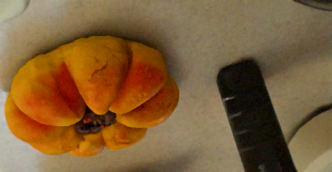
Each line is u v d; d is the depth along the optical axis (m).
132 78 0.546
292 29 0.597
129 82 0.547
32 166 0.666
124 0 0.529
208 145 0.706
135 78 0.546
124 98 0.553
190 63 0.602
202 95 0.640
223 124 0.683
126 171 0.709
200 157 0.719
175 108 0.594
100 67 0.528
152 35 0.565
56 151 0.584
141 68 0.546
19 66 0.558
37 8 0.515
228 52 0.602
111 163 0.692
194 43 0.583
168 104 0.586
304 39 0.611
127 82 0.547
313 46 0.621
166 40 0.573
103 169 0.697
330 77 0.663
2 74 0.560
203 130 0.683
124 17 0.542
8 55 0.546
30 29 0.530
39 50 0.549
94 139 0.585
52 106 0.540
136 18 0.546
